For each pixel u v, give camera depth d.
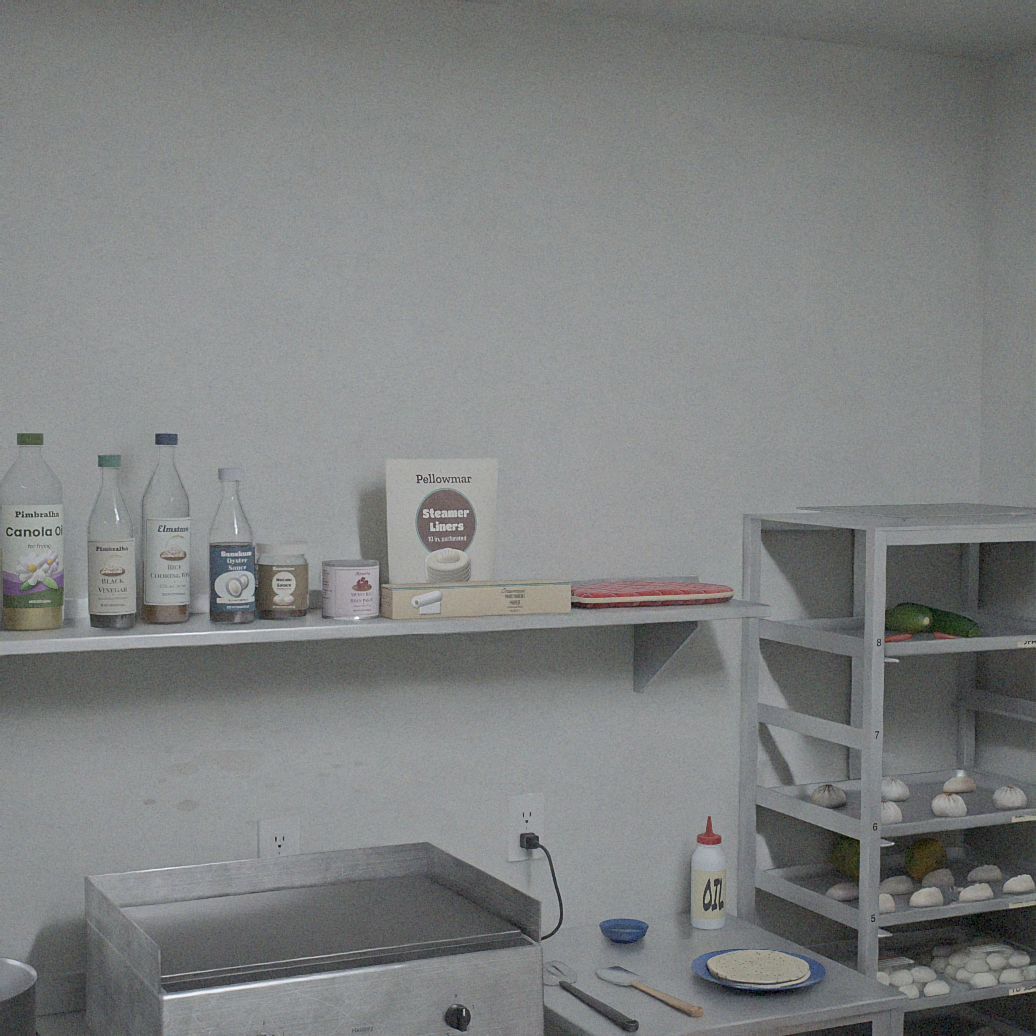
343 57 2.977
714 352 3.312
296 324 2.969
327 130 2.973
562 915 3.114
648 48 3.218
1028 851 3.485
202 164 2.888
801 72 3.357
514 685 3.177
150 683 2.900
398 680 3.083
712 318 3.306
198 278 2.895
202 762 2.944
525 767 3.196
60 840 2.853
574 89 3.160
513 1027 2.622
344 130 2.985
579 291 3.187
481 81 3.085
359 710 3.056
